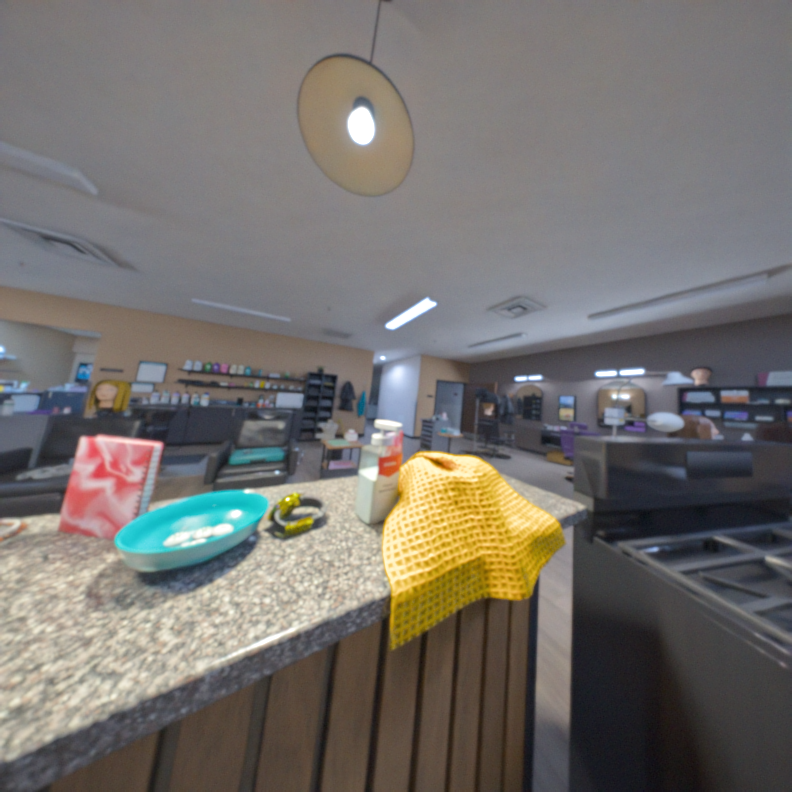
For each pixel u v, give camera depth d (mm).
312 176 1214
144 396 3544
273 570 210
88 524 242
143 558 180
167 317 3719
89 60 825
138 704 118
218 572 204
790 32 678
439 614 210
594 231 1472
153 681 126
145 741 164
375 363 7598
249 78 848
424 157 1086
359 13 690
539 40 720
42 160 1190
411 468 333
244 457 1817
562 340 3839
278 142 1059
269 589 189
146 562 180
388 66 796
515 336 3705
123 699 118
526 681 397
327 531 275
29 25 752
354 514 318
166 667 133
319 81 476
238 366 4180
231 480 1648
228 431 3743
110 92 913
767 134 922
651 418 1465
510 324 3234
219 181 1276
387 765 257
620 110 875
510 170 1122
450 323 3339
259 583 195
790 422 2215
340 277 2229
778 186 1123
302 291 2583
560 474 3206
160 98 922
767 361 2488
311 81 461
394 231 1576
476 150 1043
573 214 1353
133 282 2610
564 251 1675
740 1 633
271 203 1403
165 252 1985
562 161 1068
